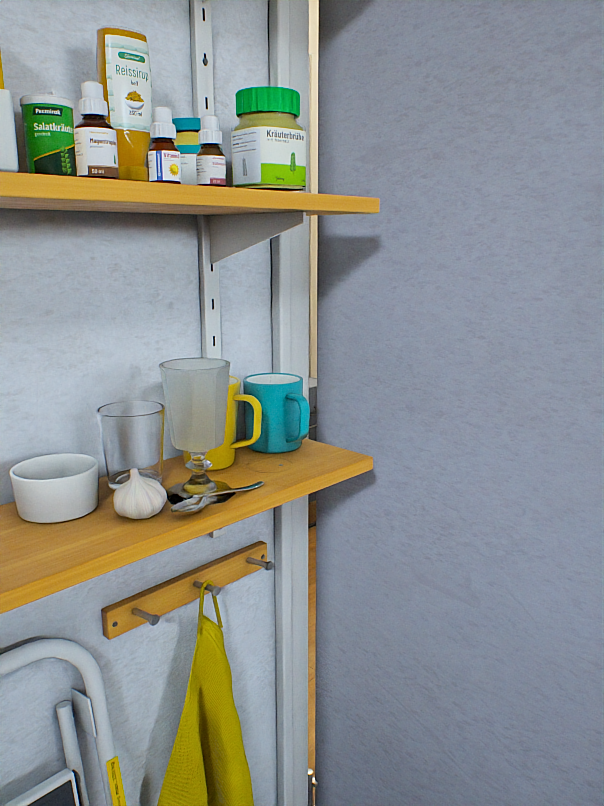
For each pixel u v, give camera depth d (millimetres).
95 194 547
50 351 754
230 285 927
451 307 874
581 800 865
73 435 791
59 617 818
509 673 909
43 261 731
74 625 835
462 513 917
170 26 796
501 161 794
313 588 2483
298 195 712
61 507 675
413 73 855
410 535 987
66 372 772
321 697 1192
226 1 847
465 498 910
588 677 829
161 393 873
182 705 991
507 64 769
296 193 710
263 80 910
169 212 783
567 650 843
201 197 623
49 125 632
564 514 815
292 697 1154
